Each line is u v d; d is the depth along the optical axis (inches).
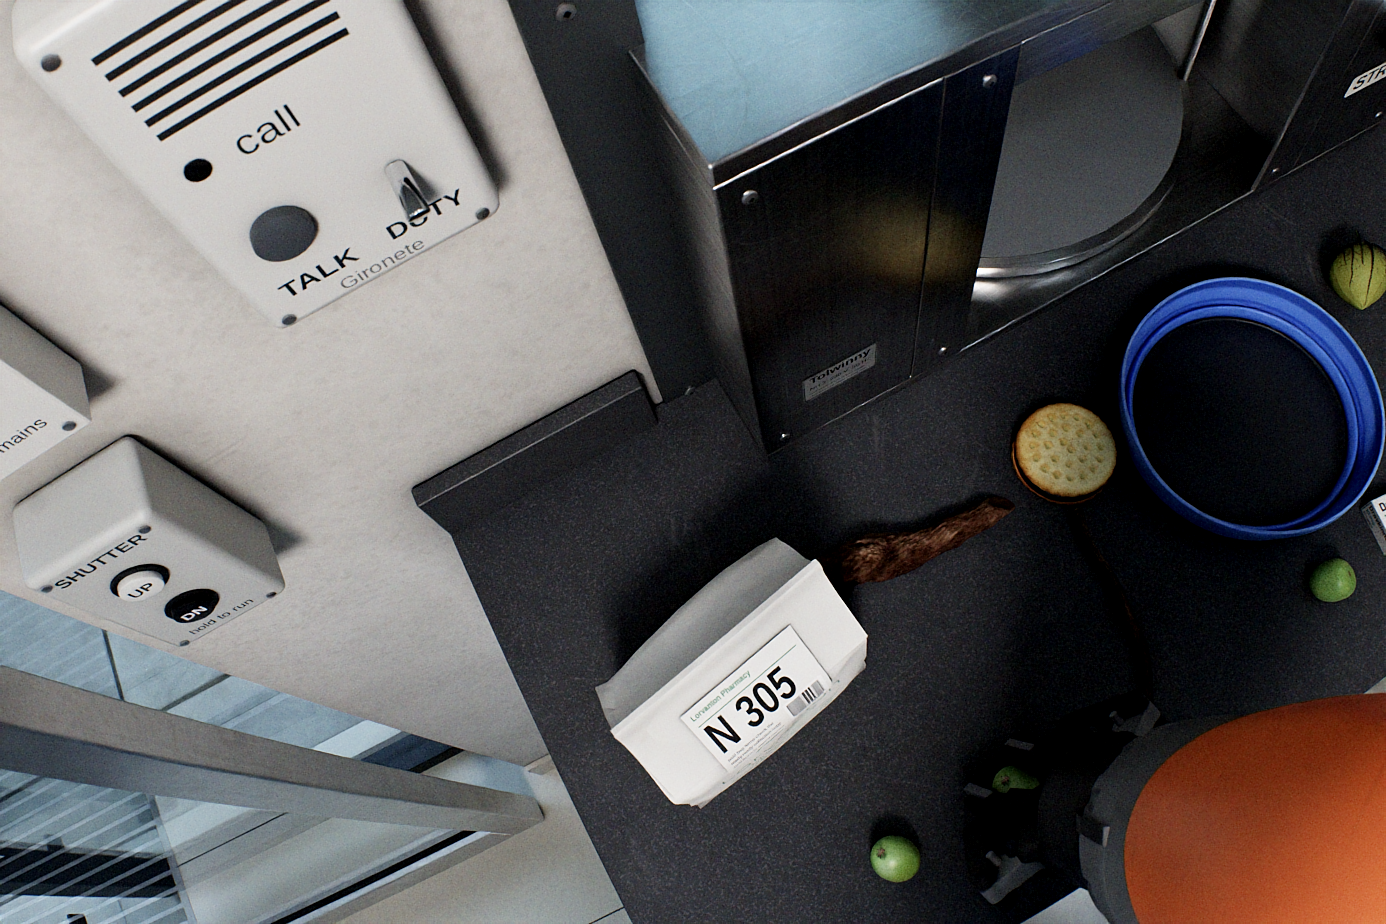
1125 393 25.60
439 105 13.85
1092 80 28.31
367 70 12.67
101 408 17.20
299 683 32.08
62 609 21.74
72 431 15.36
